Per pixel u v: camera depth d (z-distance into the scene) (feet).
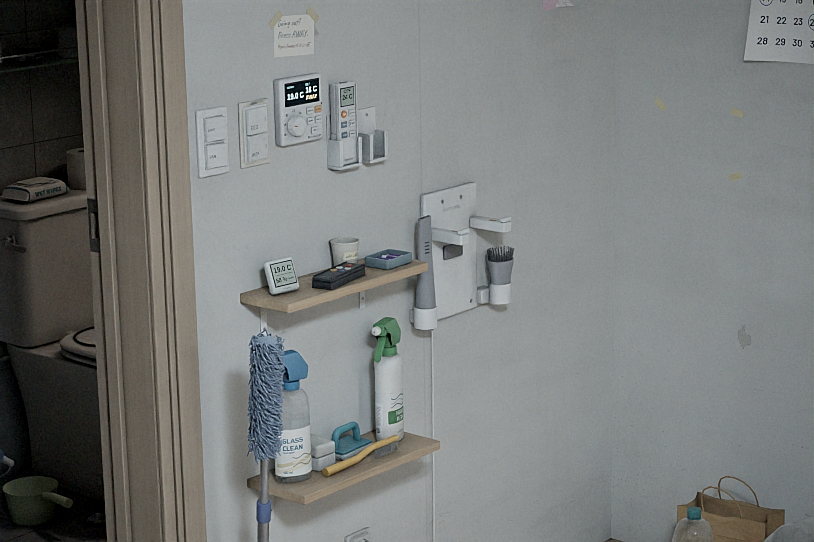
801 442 13.871
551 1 13.553
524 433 14.090
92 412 16.400
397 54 12.392
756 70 13.507
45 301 16.675
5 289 16.655
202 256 11.334
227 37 11.225
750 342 13.984
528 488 14.233
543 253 13.937
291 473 11.790
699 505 14.243
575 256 14.250
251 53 11.393
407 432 12.703
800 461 13.909
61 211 16.612
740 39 13.541
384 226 12.547
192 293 11.226
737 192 13.806
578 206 14.184
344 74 12.038
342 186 12.178
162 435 11.257
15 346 16.777
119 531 11.599
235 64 11.307
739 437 14.213
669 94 14.017
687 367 14.392
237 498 11.870
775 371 13.896
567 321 14.296
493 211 13.411
